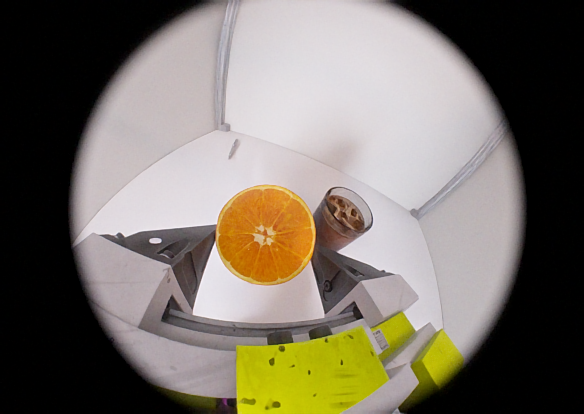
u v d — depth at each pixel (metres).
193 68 0.175
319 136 0.385
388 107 0.253
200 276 0.055
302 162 0.411
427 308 0.196
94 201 0.085
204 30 0.106
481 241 0.159
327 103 0.302
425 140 0.268
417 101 0.205
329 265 0.077
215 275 0.154
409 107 0.227
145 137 0.170
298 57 0.218
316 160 0.451
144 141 0.173
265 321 0.137
